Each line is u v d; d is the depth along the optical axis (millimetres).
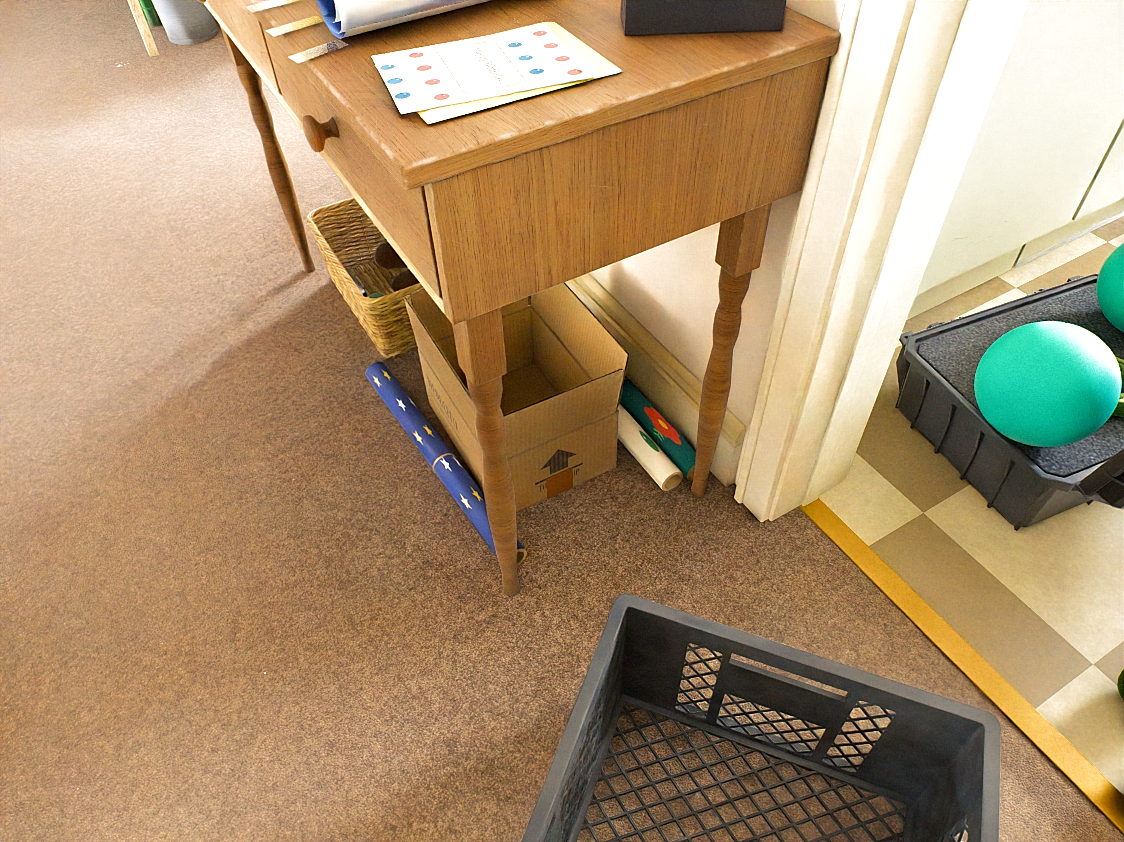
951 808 843
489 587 1205
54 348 1594
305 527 1287
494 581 1212
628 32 762
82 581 1227
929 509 1284
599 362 1260
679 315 1271
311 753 1043
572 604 1182
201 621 1176
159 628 1170
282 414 1458
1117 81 1302
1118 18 1186
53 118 2257
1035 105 1219
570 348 1335
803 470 1212
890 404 1442
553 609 1178
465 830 976
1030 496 1192
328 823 985
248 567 1238
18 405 1488
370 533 1276
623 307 1425
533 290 776
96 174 2045
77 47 2586
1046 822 969
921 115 804
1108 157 1458
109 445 1415
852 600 1177
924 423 1367
